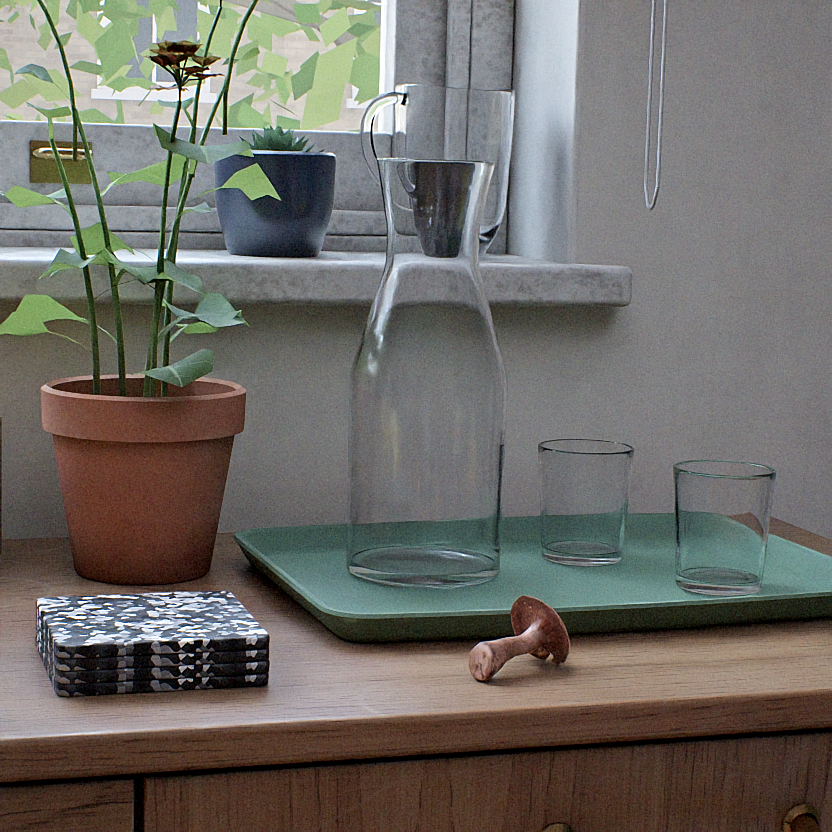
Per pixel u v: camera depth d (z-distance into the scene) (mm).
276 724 840
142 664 878
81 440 1082
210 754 832
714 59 1345
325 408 1296
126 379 1174
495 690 901
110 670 874
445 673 929
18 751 807
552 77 1360
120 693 877
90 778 828
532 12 1397
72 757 814
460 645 983
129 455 1075
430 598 1070
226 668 889
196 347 1265
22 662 926
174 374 1056
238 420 1110
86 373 1246
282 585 1075
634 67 1329
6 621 1006
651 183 1344
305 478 1299
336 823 860
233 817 845
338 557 1174
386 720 854
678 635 1018
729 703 903
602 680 924
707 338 1373
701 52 1342
